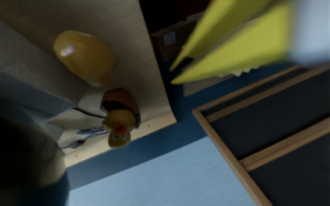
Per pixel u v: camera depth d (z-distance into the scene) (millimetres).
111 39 124
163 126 319
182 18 716
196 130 295
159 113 347
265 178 173
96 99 197
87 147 352
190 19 689
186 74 64
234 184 190
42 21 89
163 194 213
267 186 166
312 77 283
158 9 626
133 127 168
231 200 176
